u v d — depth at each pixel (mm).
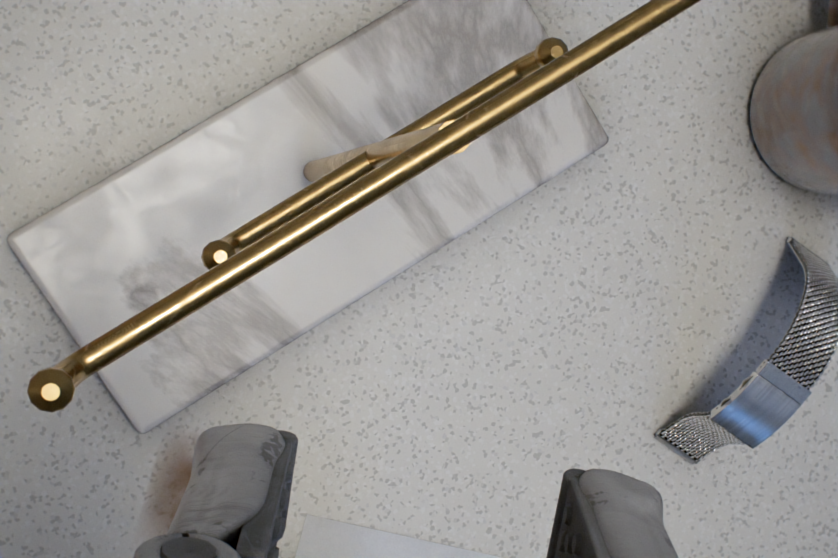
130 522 586
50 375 328
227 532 170
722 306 642
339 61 584
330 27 597
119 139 579
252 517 174
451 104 463
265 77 591
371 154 448
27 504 577
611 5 624
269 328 582
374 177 361
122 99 579
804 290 602
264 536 170
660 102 631
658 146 632
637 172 630
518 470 623
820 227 651
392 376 609
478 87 465
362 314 605
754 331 646
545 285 623
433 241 596
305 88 581
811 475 655
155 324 350
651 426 637
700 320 640
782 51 631
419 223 594
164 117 583
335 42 597
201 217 574
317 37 596
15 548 576
